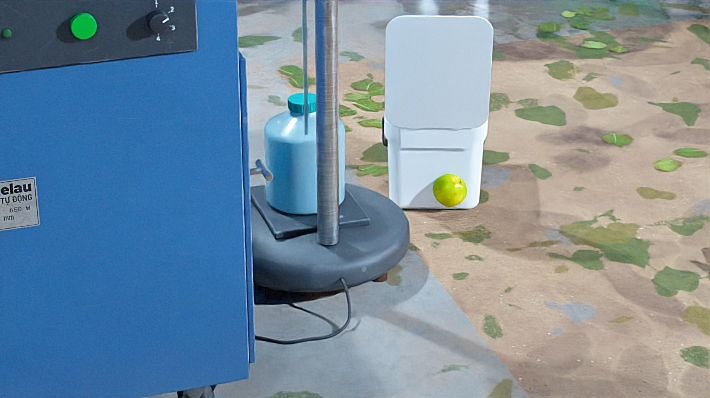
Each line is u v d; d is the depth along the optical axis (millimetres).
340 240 2879
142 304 2350
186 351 2408
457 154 3146
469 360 2702
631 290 2915
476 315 2836
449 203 3165
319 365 2688
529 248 3061
